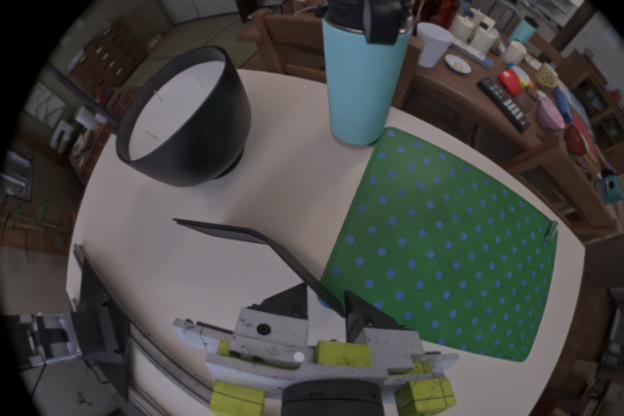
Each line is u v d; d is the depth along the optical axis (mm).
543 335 258
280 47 396
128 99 785
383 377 92
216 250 264
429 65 382
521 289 265
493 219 277
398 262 266
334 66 148
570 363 960
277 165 279
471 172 284
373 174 279
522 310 261
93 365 547
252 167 279
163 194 272
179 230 266
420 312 260
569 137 338
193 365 243
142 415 776
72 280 242
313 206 274
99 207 267
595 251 912
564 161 263
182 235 265
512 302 263
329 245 269
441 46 305
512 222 277
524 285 266
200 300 256
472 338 256
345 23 101
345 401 79
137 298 251
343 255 266
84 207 265
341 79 159
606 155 692
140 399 201
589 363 772
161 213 268
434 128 293
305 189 276
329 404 77
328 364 92
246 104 193
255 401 90
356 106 191
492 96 377
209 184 275
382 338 128
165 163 145
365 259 266
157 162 137
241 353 93
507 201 281
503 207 280
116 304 214
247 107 198
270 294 260
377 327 139
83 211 264
